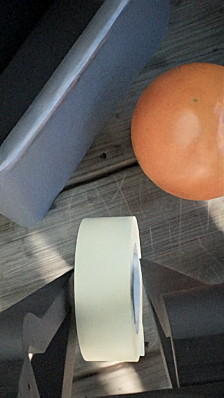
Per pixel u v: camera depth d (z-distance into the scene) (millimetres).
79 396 356
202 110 303
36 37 425
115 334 216
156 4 354
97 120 372
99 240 221
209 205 373
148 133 321
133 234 231
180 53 406
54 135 327
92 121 365
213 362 151
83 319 216
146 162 332
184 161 313
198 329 162
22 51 424
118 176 390
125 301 212
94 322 216
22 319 174
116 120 401
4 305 380
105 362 359
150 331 358
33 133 253
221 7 410
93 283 214
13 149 252
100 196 389
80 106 336
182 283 197
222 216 370
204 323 162
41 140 315
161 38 398
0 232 395
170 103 310
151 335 358
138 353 238
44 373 209
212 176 316
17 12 402
